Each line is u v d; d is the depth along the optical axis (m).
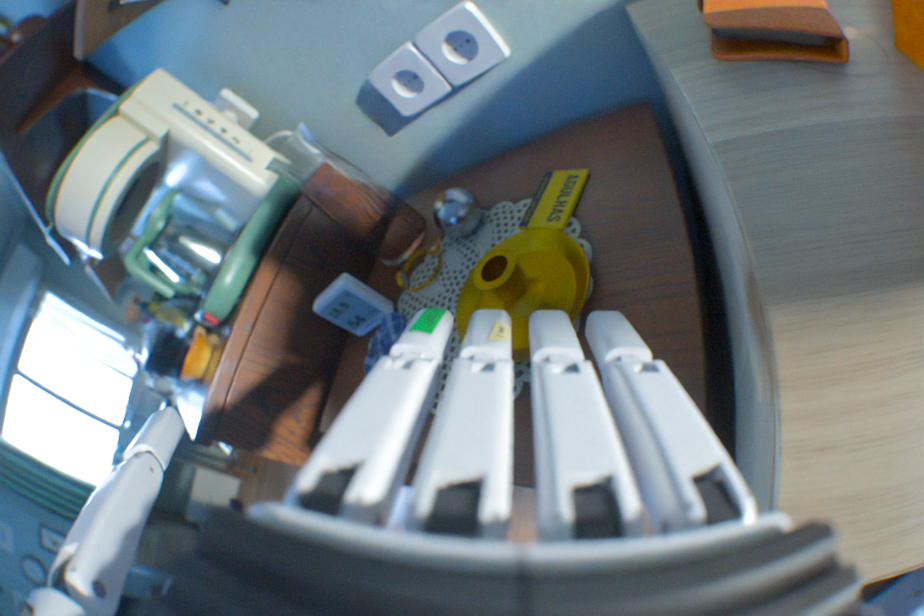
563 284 0.245
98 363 1.472
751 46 0.092
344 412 0.064
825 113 0.063
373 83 0.349
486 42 0.281
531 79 0.322
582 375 0.072
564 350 0.086
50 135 0.264
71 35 0.151
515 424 0.223
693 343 0.168
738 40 0.099
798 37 0.064
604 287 0.226
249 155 0.372
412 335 0.098
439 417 0.062
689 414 0.054
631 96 0.303
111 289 1.261
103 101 0.344
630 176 0.252
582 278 0.228
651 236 0.217
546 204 0.295
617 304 0.214
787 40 0.070
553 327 0.098
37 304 1.073
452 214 0.320
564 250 0.253
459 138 0.424
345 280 0.336
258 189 0.390
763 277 0.072
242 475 2.060
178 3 0.215
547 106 0.349
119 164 0.235
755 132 0.086
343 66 0.339
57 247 0.516
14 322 0.900
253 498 1.798
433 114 0.394
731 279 0.130
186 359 0.381
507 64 0.311
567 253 0.251
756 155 0.084
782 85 0.080
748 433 0.097
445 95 0.357
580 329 0.224
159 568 1.235
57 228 0.217
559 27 0.255
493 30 0.272
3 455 0.612
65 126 0.301
